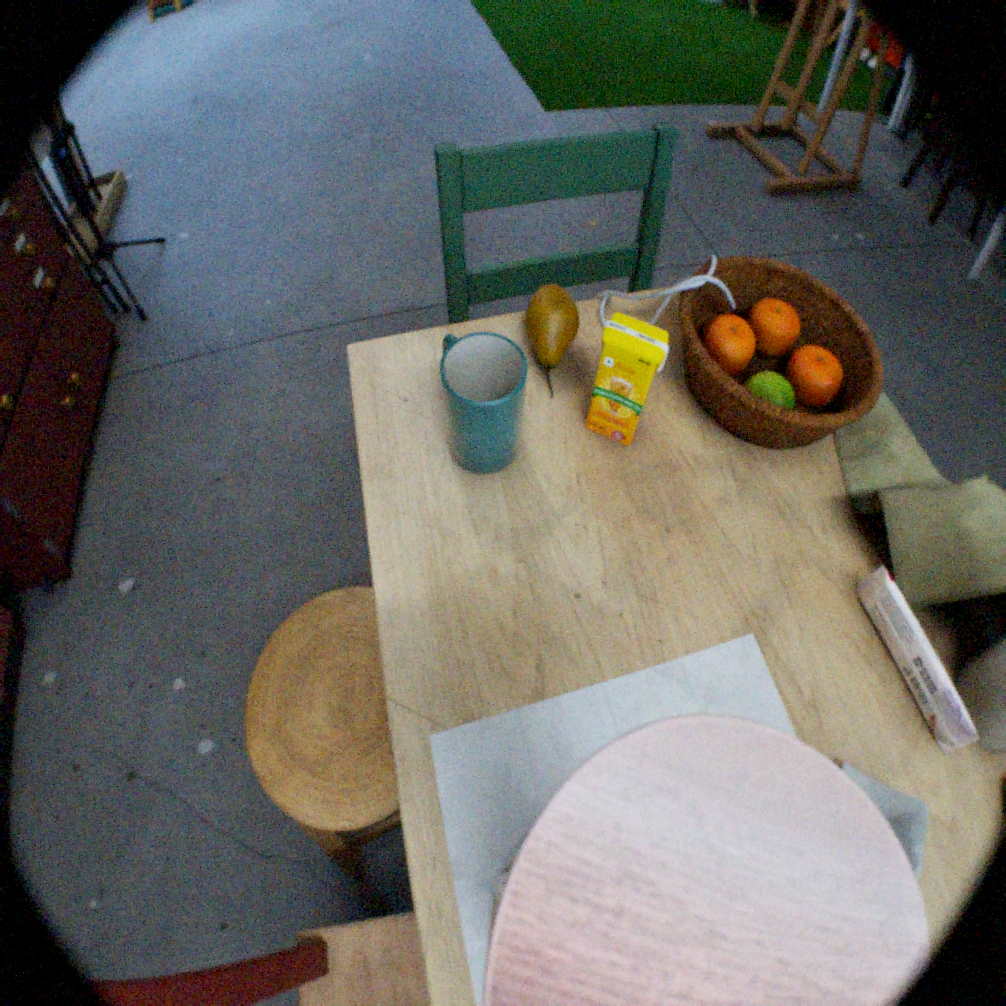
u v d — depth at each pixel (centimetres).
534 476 51.4
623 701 41.0
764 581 46.3
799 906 9.5
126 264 191.3
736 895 9.6
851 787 10.5
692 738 11.1
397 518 48.8
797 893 9.6
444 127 243.9
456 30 319.5
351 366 58.3
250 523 134.5
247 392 156.9
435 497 50.0
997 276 208.3
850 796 10.5
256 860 97.3
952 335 181.1
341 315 174.3
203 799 102.2
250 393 156.7
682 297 54.0
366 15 339.9
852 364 53.9
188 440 147.7
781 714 40.5
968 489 40.5
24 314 115.7
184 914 91.5
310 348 166.4
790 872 9.8
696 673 42.1
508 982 8.9
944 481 50.6
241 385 158.3
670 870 9.9
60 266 134.1
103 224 200.1
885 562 47.4
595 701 41.0
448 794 37.5
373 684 70.5
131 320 174.3
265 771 64.5
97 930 87.8
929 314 186.4
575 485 51.0
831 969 8.8
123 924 89.2
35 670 113.1
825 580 46.4
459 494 50.2
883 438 54.3
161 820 99.6
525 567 46.6
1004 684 35.1
